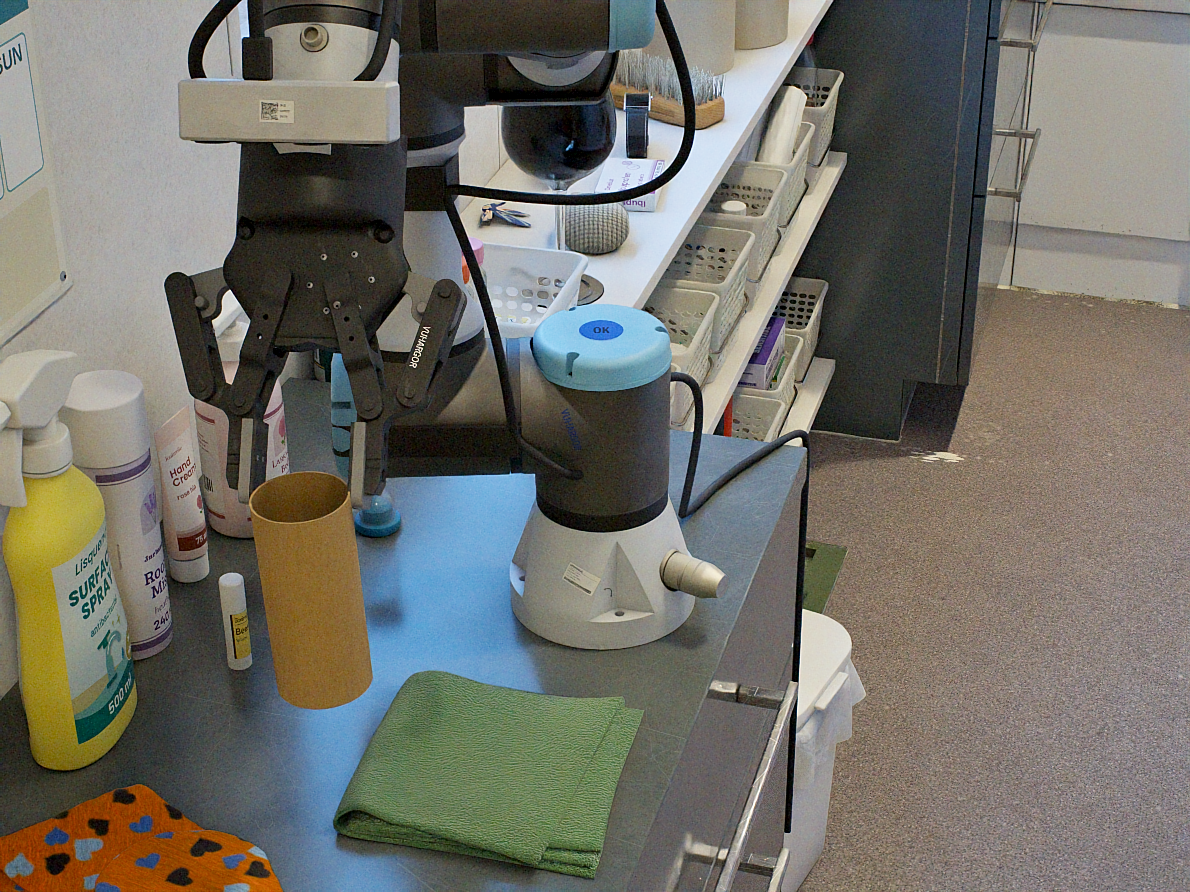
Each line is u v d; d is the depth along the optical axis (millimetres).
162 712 1336
